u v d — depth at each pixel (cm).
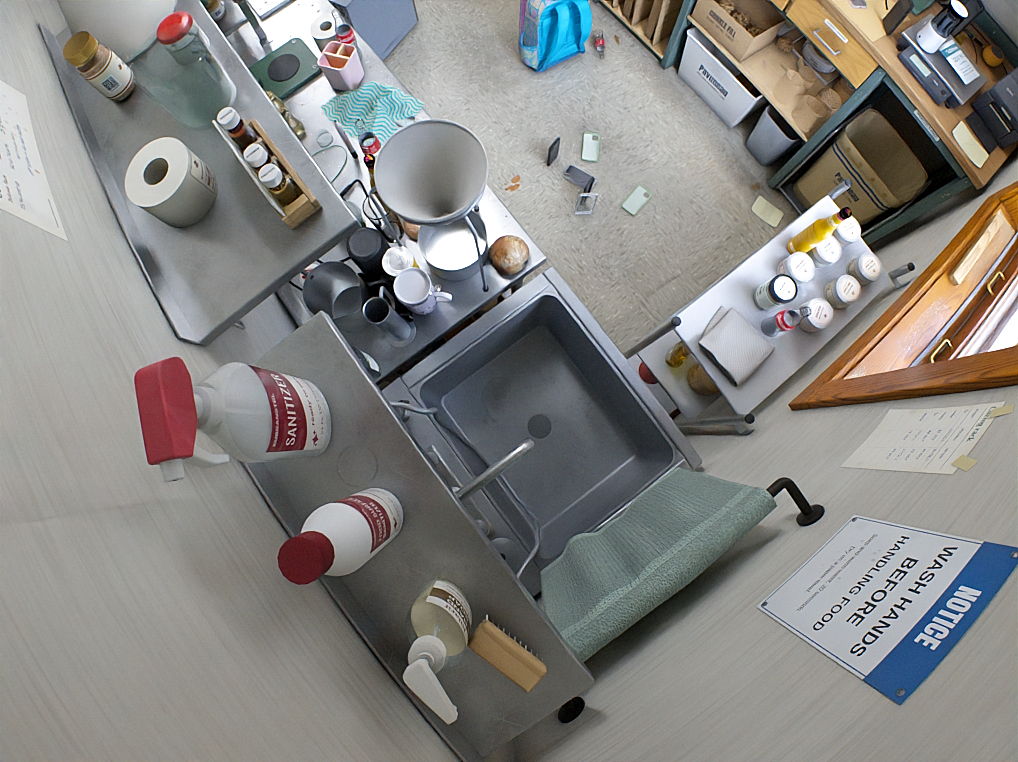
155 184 53.1
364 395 52.2
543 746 53.9
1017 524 30.8
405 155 82.7
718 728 38.8
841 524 53.2
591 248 205.2
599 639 57.0
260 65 121.4
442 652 36.8
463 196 89.4
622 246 205.2
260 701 28.8
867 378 79.8
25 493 22.1
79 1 49.8
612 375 112.7
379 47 207.2
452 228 116.4
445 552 50.3
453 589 47.7
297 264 56.1
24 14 55.1
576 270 204.1
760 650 44.7
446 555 50.3
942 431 51.5
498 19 219.0
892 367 93.2
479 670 48.9
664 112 212.5
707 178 208.6
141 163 50.8
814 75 168.2
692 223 206.2
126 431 34.4
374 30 196.6
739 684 42.3
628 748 44.3
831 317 108.2
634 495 106.6
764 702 37.8
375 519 40.9
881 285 114.7
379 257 105.3
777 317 105.2
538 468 139.2
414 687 33.0
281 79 120.3
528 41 200.8
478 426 140.7
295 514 50.5
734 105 197.0
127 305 45.3
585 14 179.9
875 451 60.9
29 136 41.5
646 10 206.5
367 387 52.3
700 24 178.4
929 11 121.8
